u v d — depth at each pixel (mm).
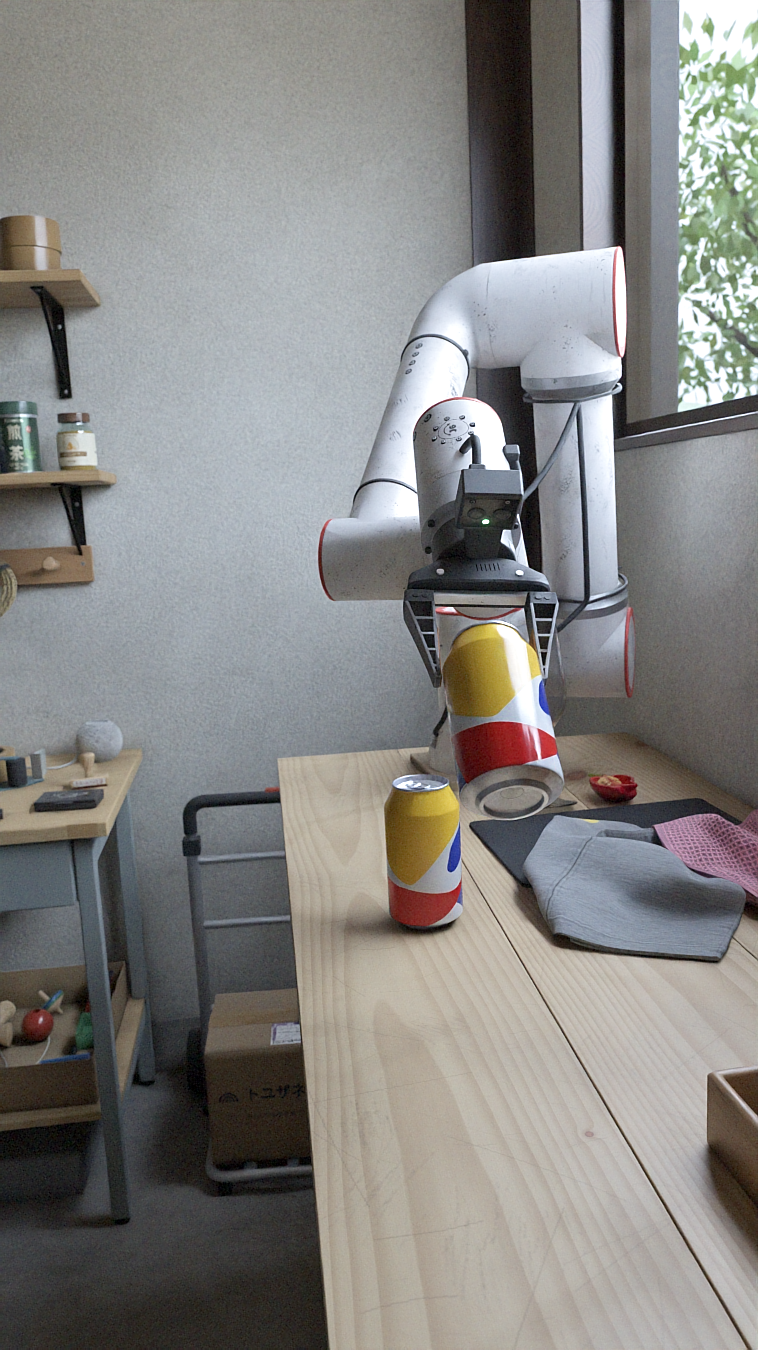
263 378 1979
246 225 1929
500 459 817
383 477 978
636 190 1593
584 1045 686
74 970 2076
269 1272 1600
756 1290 470
